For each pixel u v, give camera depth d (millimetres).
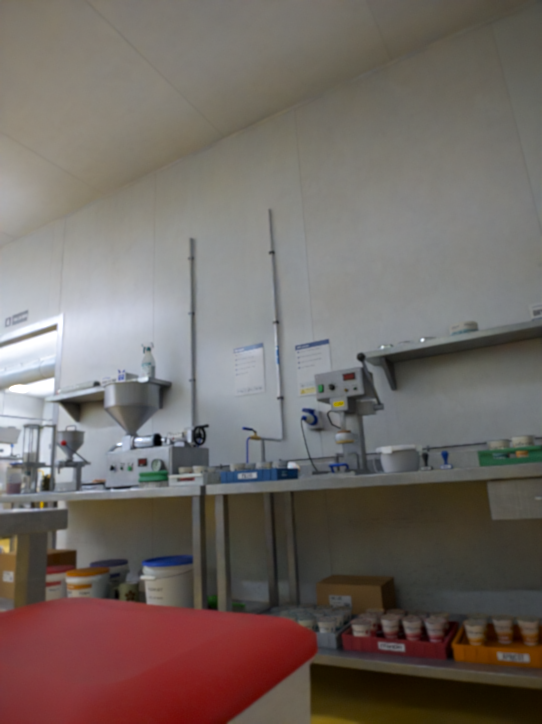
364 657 1563
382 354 2239
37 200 3867
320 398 2154
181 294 3228
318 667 2120
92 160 3444
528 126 2290
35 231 4284
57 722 302
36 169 3494
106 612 574
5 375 8138
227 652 422
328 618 1757
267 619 524
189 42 2558
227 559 1889
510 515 1421
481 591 2022
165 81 2805
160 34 2498
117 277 3593
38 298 4065
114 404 2566
